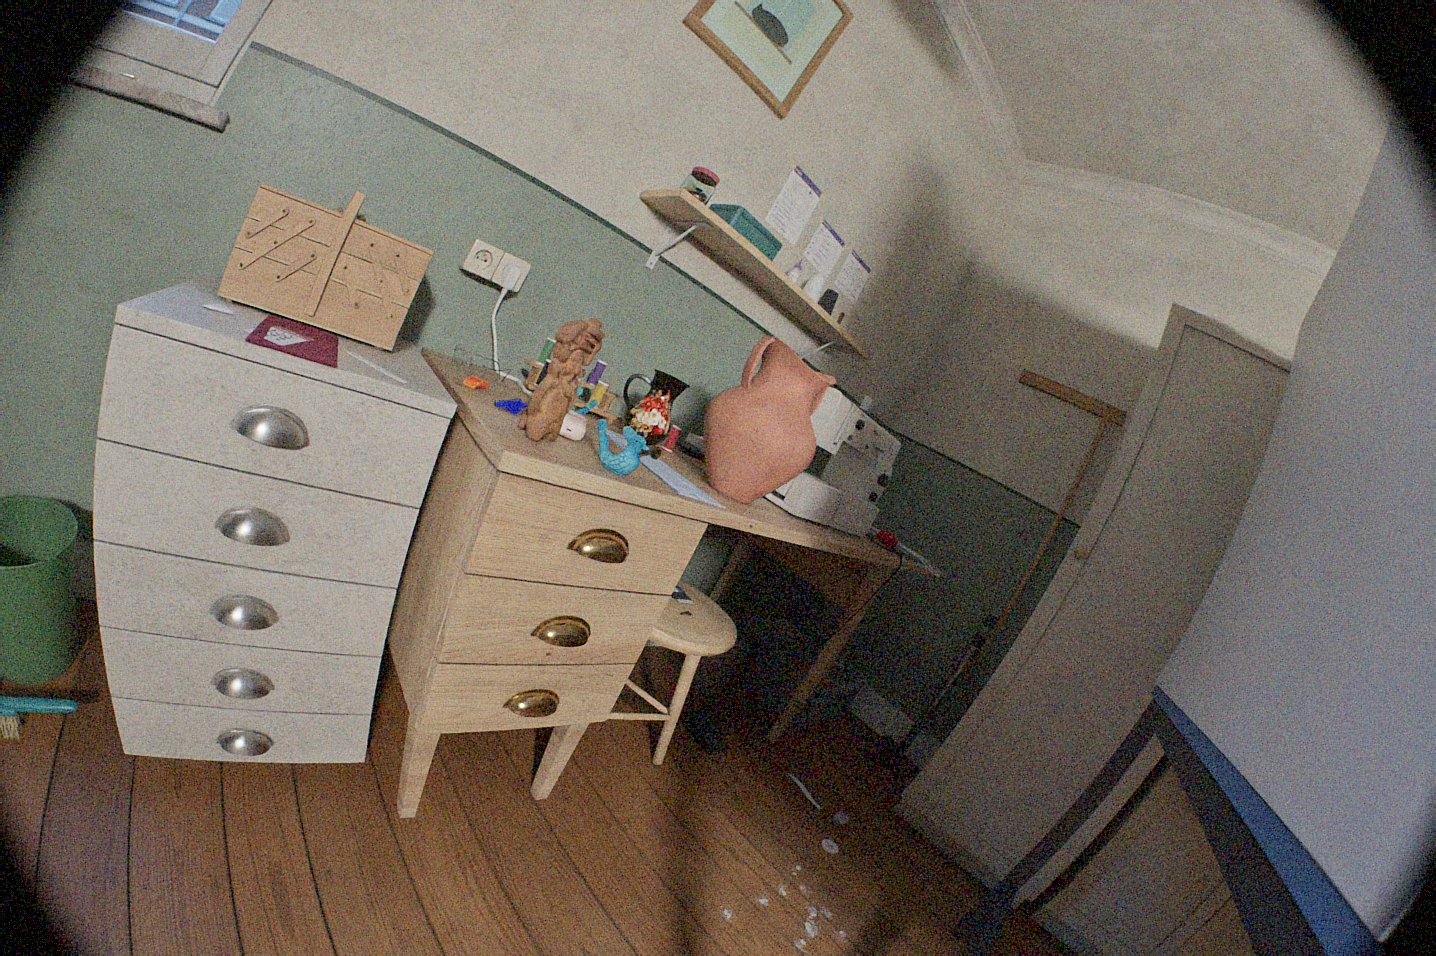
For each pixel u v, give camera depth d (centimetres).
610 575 72.9
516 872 73.8
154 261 45.7
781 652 203.7
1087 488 164.2
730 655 166.5
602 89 83.7
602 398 113.2
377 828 65.6
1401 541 17.4
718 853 102.2
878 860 119.9
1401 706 11.7
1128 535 115.9
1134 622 110.7
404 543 62.3
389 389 52.2
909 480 214.0
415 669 64.9
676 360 134.6
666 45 84.7
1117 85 107.3
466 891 64.6
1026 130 162.5
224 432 39.8
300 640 56.1
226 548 44.5
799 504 112.2
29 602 30.8
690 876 92.1
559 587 67.7
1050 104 138.6
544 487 59.1
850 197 142.6
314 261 52.5
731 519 81.0
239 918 35.8
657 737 135.5
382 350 67.1
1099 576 119.8
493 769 94.9
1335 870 10.4
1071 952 96.3
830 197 137.9
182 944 26.4
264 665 53.1
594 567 70.2
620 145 93.8
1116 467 120.0
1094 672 115.5
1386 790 9.9
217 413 38.4
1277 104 63.8
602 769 112.7
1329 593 27.7
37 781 23.7
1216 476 99.9
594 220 100.5
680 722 146.5
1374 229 27.7
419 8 52.4
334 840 58.1
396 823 69.0
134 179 35.9
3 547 31.3
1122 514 117.8
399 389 53.1
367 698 67.5
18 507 33.9
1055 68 118.7
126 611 35.8
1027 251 188.9
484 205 83.9
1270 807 21.5
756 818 119.9
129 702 37.8
